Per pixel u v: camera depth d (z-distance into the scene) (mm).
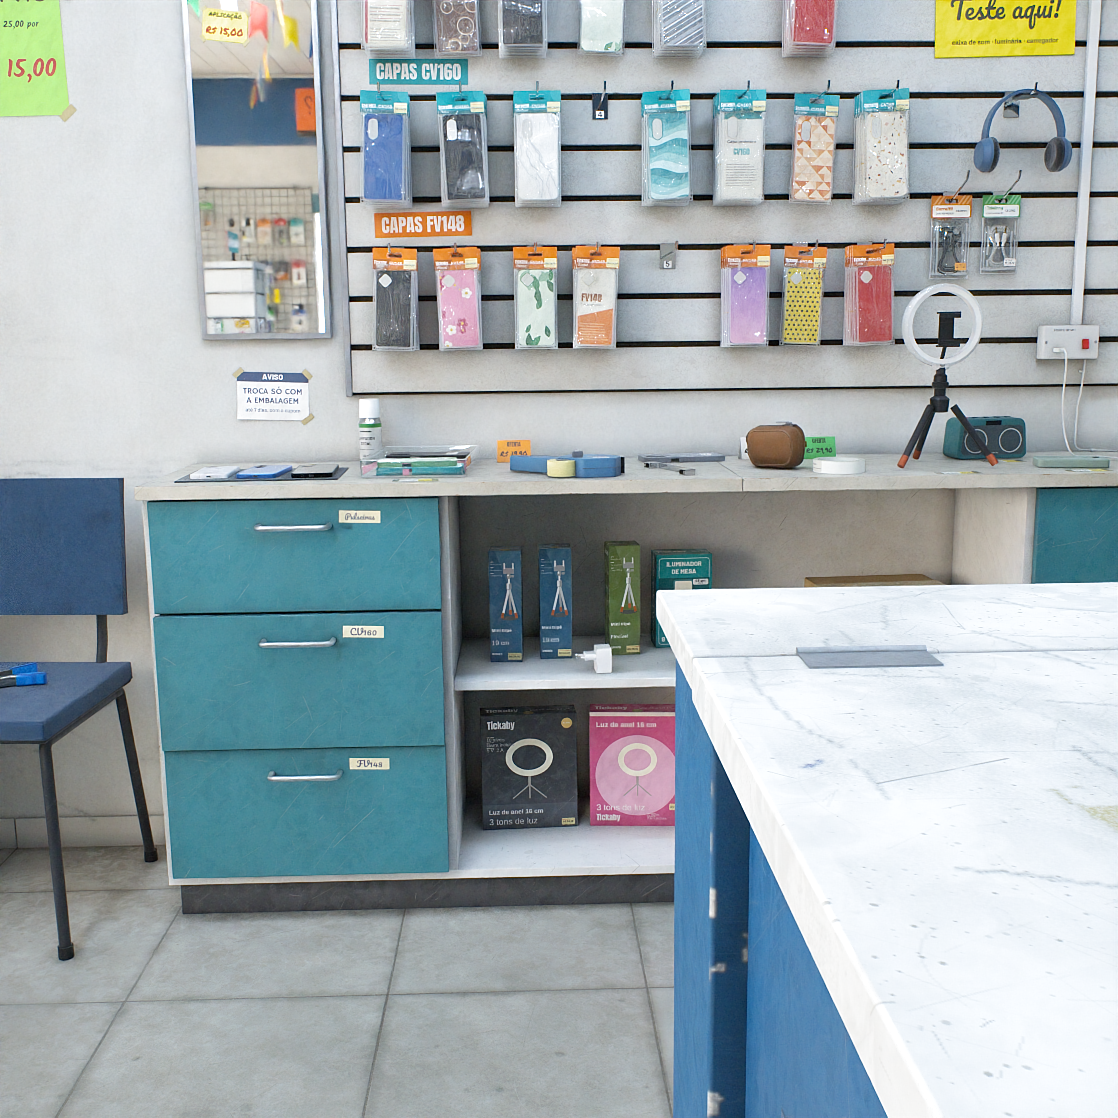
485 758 2610
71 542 2562
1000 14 2560
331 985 2204
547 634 2562
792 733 544
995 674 634
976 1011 320
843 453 2729
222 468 2453
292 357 2655
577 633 2768
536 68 2552
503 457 2626
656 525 2731
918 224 2631
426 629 2325
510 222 2603
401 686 2343
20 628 2737
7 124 2555
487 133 2571
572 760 2627
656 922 2427
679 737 835
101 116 2558
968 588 846
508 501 2712
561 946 2336
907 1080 298
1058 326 2645
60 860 2288
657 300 2641
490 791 2623
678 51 2516
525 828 2644
